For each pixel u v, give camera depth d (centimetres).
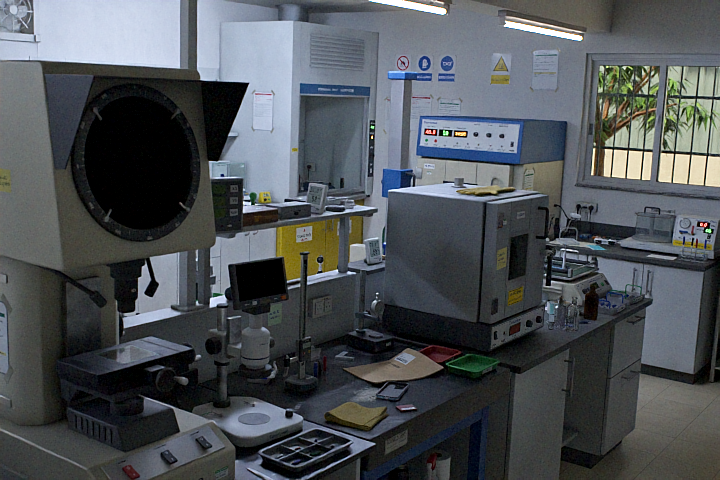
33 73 177.5
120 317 232.8
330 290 342.7
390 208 348.7
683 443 460.4
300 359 284.5
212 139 209.8
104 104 185.9
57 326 209.3
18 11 560.1
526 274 347.1
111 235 188.1
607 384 413.0
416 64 732.4
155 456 198.3
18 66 180.4
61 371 197.3
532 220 345.9
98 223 185.2
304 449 234.4
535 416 343.4
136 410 204.3
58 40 588.7
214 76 708.0
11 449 204.6
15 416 209.3
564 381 363.9
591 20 599.2
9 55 561.2
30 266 202.8
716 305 578.2
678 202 616.0
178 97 204.3
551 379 352.0
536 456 349.6
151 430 203.0
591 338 415.0
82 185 181.0
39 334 205.8
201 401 272.0
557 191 659.0
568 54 652.3
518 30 674.2
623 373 426.5
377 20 751.3
